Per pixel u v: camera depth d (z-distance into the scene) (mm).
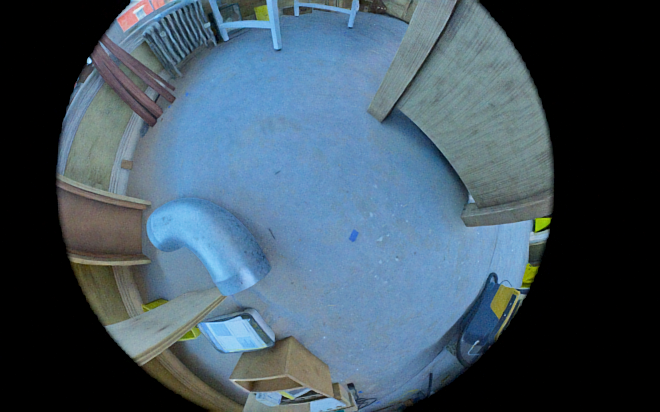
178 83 695
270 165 480
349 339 296
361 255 394
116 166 372
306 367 194
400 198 446
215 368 193
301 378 141
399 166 482
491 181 231
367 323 316
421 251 386
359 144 506
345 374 220
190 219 270
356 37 863
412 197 446
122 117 383
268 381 146
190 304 216
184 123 555
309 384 126
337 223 425
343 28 947
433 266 363
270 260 391
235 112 557
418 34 170
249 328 268
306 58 691
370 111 537
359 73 650
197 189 454
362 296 352
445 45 146
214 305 223
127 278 251
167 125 561
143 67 353
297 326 321
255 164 482
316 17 1105
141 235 363
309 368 195
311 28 913
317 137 513
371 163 484
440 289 326
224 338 244
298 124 530
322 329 316
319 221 427
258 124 533
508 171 149
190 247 259
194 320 144
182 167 482
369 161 486
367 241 407
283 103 565
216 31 811
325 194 452
